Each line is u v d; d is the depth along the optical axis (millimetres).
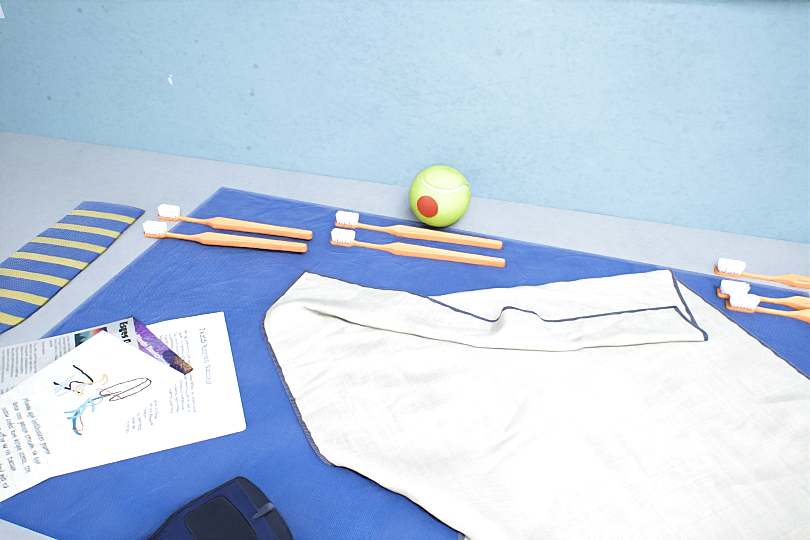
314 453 478
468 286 647
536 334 567
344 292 635
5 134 934
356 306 598
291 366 550
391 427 497
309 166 841
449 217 706
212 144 862
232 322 598
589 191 757
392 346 572
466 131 757
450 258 681
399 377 541
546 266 676
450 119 754
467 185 717
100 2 792
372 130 789
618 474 464
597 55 673
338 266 672
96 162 864
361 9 712
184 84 824
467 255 681
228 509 408
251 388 531
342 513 438
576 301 624
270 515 404
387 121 777
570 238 722
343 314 589
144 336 579
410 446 482
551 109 717
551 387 533
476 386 534
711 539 423
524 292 627
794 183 690
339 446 474
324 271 665
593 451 481
